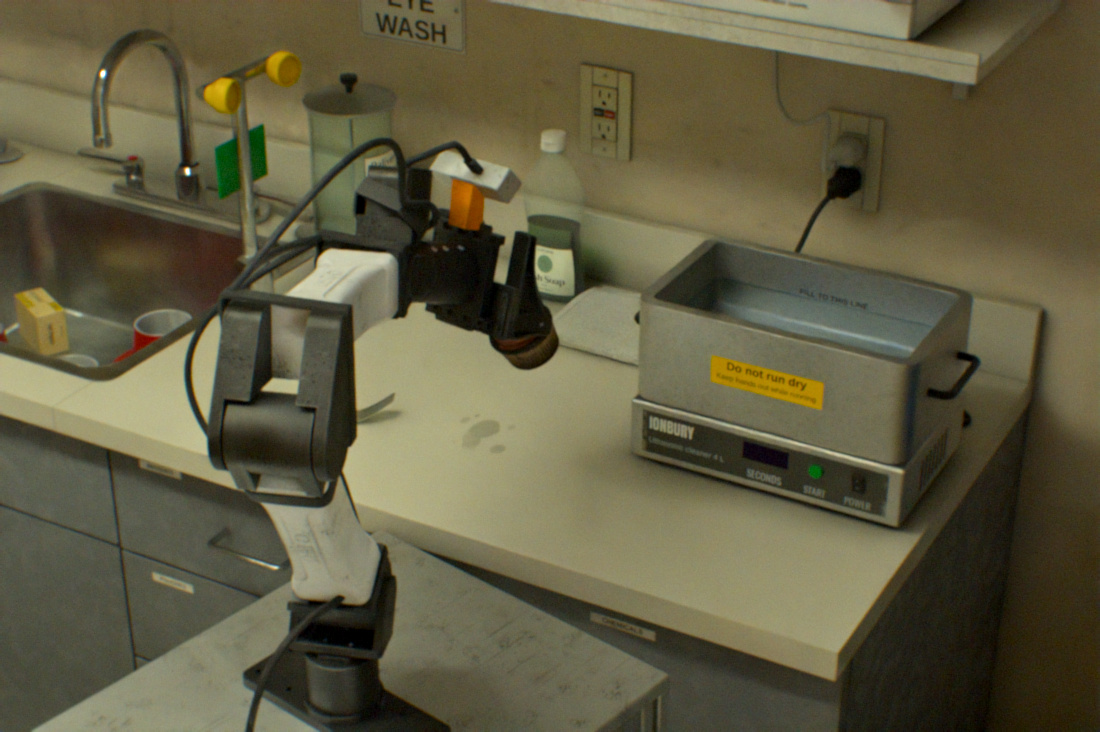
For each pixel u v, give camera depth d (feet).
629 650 6.094
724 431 6.305
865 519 6.230
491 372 7.122
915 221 7.100
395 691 5.501
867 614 5.775
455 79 7.856
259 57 8.320
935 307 6.386
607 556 6.026
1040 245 6.896
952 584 6.717
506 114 7.804
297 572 5.048
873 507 6.142
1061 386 7.091
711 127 7.359
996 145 6.817
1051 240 6.867
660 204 7.621
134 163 8.563
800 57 7.049
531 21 7.557
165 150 8.739
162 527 6.975
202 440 6.658
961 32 5.979
